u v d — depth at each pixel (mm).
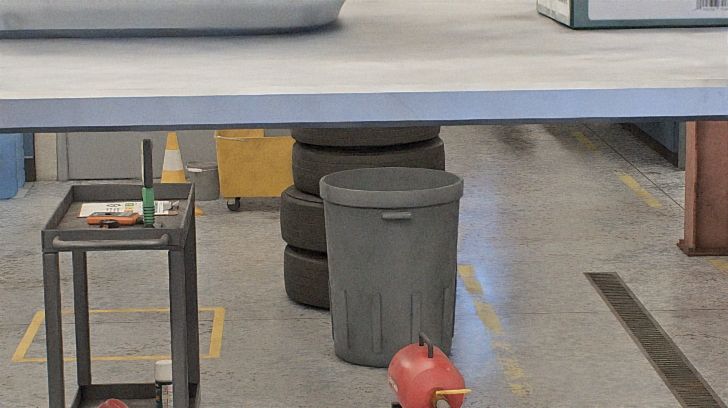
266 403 6527
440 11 754
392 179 7324
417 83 508
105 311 7902
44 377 6891
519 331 7488
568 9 668
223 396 6619
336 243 6962
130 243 5157
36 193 10788
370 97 506
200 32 652
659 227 9575
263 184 10106
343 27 685
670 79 511
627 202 10287
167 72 543
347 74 532
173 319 5295
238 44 625
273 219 9913
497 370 6917
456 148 12301
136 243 5158
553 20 705
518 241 9264
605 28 666
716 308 7831
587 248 9077
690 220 8921
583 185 10842
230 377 6864
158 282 8445
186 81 520
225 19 646
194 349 6051
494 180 11048
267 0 643
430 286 6928
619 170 11350
